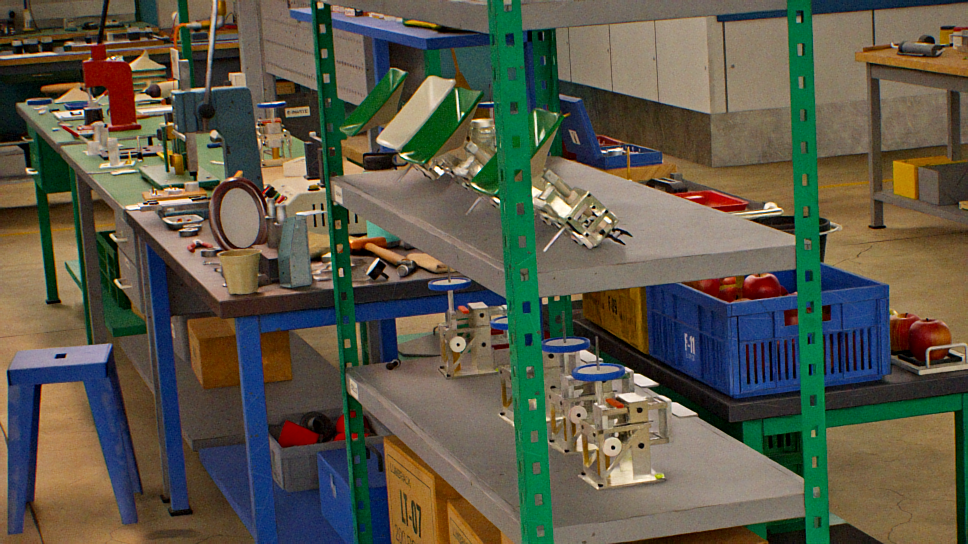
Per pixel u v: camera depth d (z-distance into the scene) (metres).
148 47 12.961
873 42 13.375
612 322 5.510
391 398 4.630
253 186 5.488
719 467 3.964
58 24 15.367
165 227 6.063
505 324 4.299
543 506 3.645
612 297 5.485
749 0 3.584
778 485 3.830
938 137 13.610
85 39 13.108
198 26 8.280
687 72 13.440
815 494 3.785
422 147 4.205
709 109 13.172
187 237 5.868
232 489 6.139
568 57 15.584
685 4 3.555
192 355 7.638
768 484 3.839
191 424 6.907
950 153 10.848
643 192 4.361
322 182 5.681
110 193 6.807
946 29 10.678
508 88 3.496
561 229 3.759
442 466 4.163
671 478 3.912
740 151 13.264
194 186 6.608
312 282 5.108
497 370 4.793
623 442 3.945
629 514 3.711
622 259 3.641
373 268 5.062
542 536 3.654
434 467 4.225
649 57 14.036
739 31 13.123
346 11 5.934
